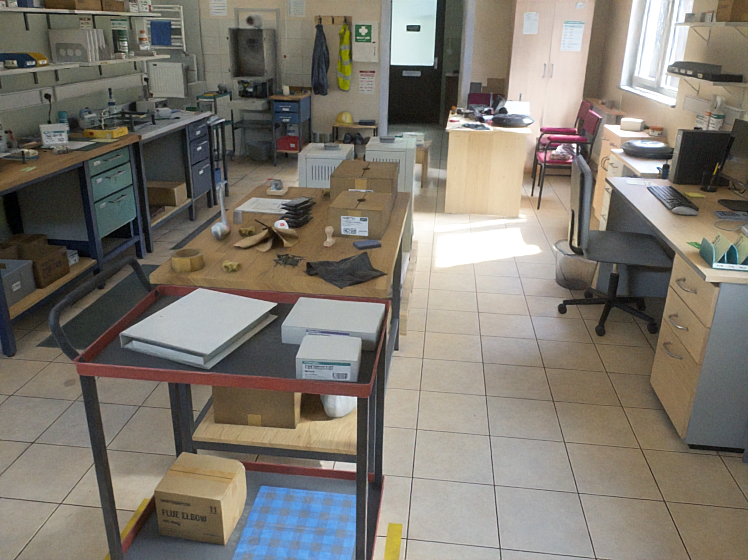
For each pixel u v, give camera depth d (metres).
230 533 1.796
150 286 1.823
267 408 2.238
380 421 1.904
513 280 4.164
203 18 7.402
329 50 7.368
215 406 2.257
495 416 2.705
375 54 7.191
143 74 5.296
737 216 2.916
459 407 2.764
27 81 3.920
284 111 7.084
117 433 2.547
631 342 3.371
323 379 1.433
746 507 2.219
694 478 2.357
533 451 2.487
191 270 1.989
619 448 2.516
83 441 2.494
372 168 2.755
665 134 4.884
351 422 2.305
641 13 5.994
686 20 4.135
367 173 2.660
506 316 3.643
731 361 2.358
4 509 2.142
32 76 3.965
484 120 5.660
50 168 3.240
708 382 2.399
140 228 4.338
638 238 3.540
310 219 2.550
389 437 2.553
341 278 1.935
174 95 7.598
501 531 2.090
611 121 6.244
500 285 4.079
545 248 4.783
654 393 2.902
